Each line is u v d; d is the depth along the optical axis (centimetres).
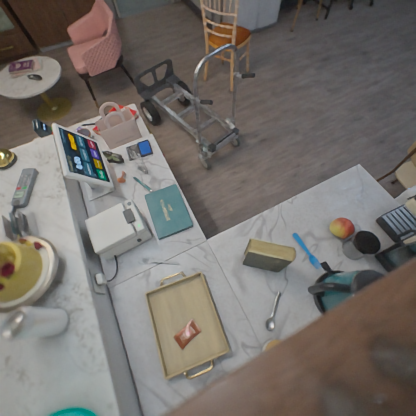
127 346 78.2
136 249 93.8
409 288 41.6
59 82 288.2
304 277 86.4
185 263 90.5
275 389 35.7
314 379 36.1
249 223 97.2
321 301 79.5
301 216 97.7
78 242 75.4
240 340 77.8
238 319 80.7
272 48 304.7
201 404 35.2
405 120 238.2
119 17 354.7
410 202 77.4
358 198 100.6
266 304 82.6
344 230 87.3
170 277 85.6
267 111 251.2
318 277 86.2
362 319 39.6
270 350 38.1
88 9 301.6
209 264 90.0
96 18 235.7
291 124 241.3
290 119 244.6
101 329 64.5
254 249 72.5
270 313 81.2
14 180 87.5
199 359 75.1
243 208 198.9
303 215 97.9
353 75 273.8
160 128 245.3
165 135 240.4
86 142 97.3
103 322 71.9
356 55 291.2
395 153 219.5
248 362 37.9
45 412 55.6
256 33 322.5
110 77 289.0
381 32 311.8
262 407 34.8
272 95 262.7
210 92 268.7
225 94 266.2
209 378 70.8
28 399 56.9
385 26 317.8
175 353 76.1
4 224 73.2
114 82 284.1
